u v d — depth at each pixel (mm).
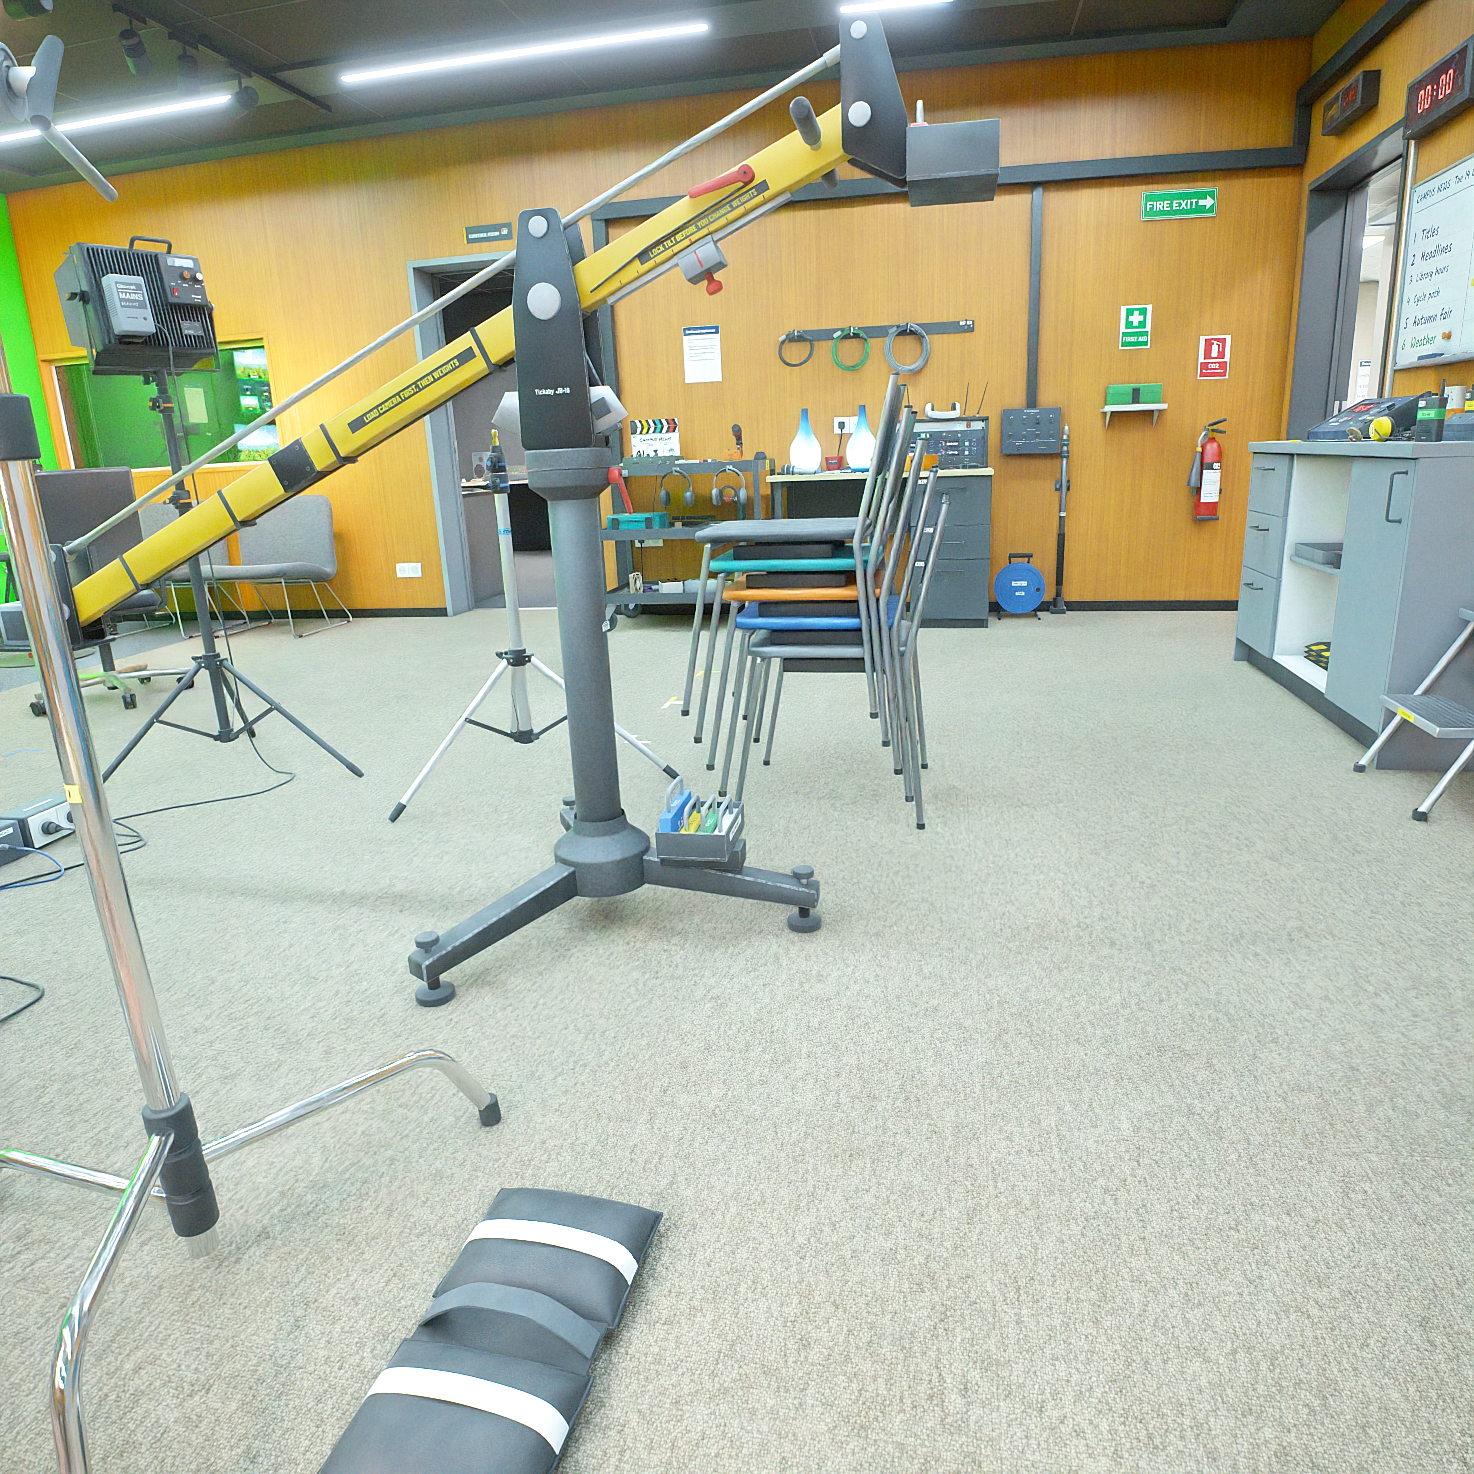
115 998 1812
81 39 4007
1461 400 3181
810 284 5246
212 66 4401
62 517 3833
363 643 5413
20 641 2127
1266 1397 959
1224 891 2059
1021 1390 985
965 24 4372
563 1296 1076
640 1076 1532
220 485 6279
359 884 2280
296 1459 939
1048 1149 1331
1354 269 4602
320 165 5561
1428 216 3377
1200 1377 986
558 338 1701
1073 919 1971
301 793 2940
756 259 5262
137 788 3052
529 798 2815
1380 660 2729
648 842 2025
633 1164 1339
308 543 5948
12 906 2226
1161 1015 1628
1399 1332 1020
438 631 5688
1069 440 5221
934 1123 1395
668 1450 940
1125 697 3626
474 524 6738
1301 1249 1138
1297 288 4750
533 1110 1460
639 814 2654
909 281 5147
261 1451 947
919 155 1476
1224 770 2798
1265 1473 885
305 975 1876
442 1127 1428
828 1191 1275
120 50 4147
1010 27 4416
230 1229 1241
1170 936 1885
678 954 1903
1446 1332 1015
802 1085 1494
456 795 2866
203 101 4723
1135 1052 1533
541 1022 1690
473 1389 941
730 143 5117
